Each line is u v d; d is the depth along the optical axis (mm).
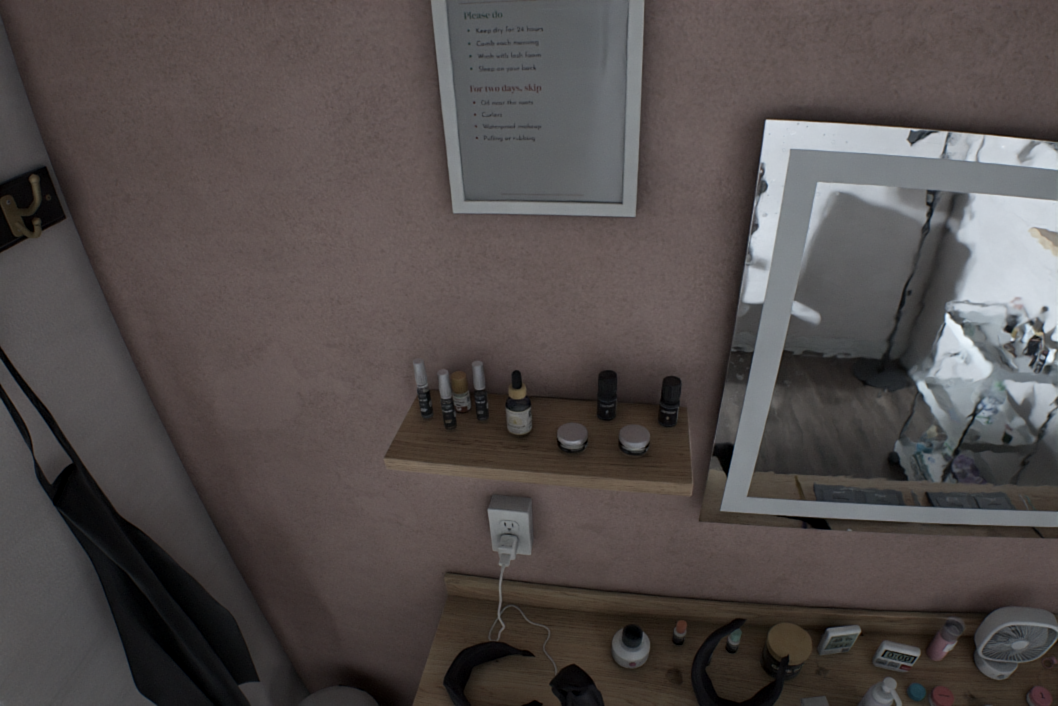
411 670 1455
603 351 822
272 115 706
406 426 833
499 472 758
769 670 1004
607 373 800
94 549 856
